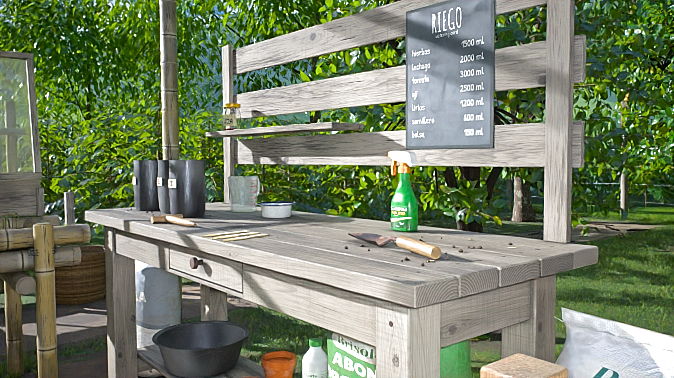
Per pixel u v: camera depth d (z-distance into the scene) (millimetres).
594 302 4056
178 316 2724
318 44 2096
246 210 2274
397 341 1049
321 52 2085
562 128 1359
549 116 1383
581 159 1353
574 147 1361
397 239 1251
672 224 8427
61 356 3003
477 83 1562
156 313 2633
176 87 3160
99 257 4091
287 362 1908
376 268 1072
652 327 3422
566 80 1347
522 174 2750
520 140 1471
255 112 2446
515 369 667
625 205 9275
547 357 1329
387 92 1833
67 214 2317
